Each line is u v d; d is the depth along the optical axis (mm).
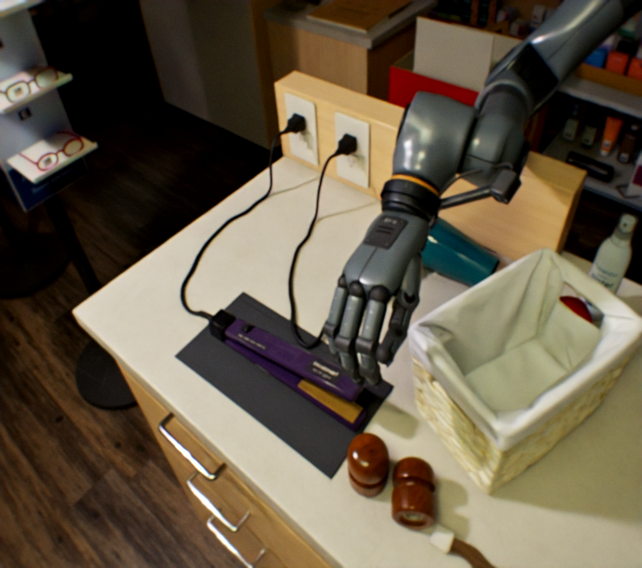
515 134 492
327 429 642
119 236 2430
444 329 584
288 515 580
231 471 780
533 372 666
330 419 651
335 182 1014
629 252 658
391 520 566
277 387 689
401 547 547
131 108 3327
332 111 922
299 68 2222
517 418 489
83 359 1907
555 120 2914
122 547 1459
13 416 1779
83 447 1685
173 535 1477
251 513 853
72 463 1647
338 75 2095
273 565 990
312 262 859
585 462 596
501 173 481
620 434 616
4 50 1093
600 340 599
